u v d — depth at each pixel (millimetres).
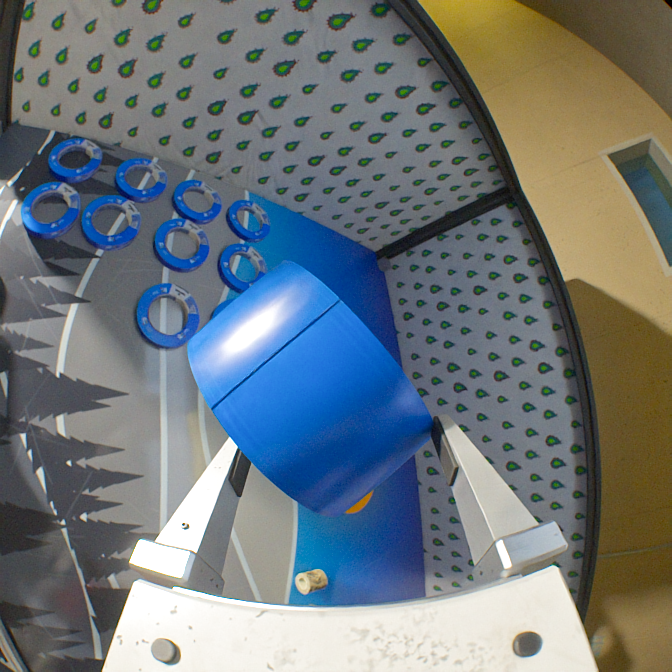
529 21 937
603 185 905
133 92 320
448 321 875
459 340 842
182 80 336
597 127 853
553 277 607
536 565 51
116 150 421
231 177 619
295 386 103
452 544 742
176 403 434
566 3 504
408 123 511
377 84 412
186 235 523
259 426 100
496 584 50
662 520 540
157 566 57
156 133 433
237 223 606
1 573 121
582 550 445
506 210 740
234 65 336
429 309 929
